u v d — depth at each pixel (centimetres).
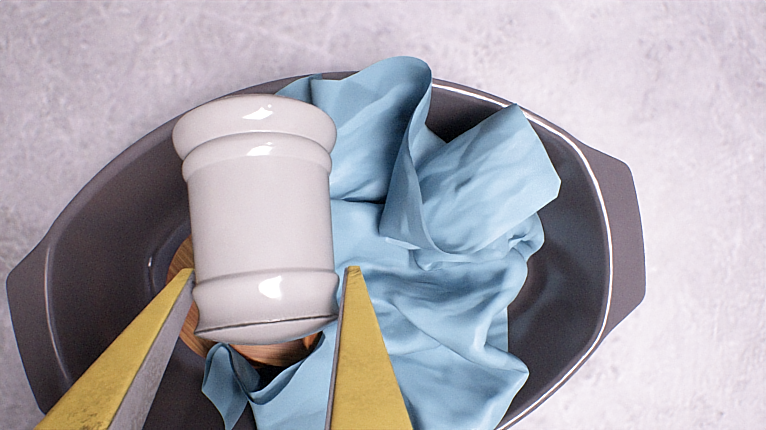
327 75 24.9
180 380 30.8
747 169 35.8
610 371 36.0
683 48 34.6
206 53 31.6
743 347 37.0
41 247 24.1
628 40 34.2
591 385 35.9
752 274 36.6
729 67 35.1
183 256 30.3
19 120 30.7
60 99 30.9
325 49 32.3
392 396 12.2
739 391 37.3
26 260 24.1
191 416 28.9
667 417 36.8
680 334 36.3
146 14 31.0
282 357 29.4
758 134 35.7
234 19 31.6
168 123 24.3
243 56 31.8
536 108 33.9
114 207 26.4
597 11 33.8
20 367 31.9
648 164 35.0
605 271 27.3
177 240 31.5
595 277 28.0
